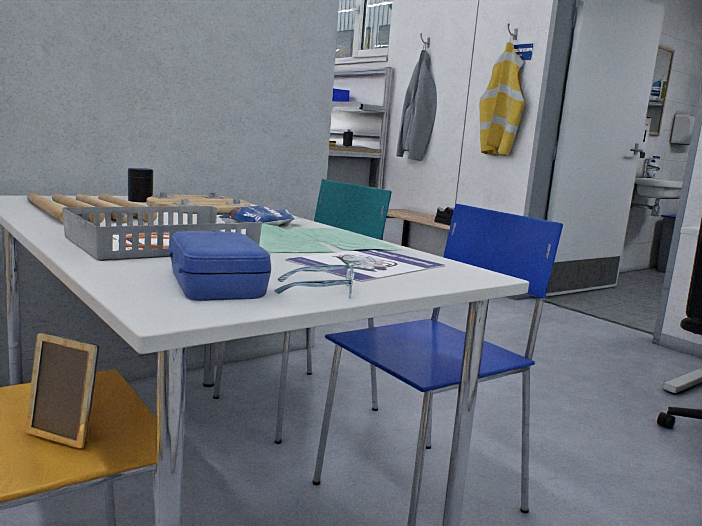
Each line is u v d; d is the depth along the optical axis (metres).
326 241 1.502
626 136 4.371
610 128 4.233
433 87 4.520
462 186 4.378
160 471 0.879
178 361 0.847
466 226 1.788
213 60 2.273
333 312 0.936
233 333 0.834
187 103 2.248
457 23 4.310
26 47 1.896
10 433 1.025
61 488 0.916
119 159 2.141
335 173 4.801
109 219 1.356
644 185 4.876
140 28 2.091
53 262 1.093
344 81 5.366
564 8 3.730
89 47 2.006
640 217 5.362
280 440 1.969
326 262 1.252
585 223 4.303
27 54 1.902
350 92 5.310
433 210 4.621
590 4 3.818
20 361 1.907
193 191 2.335
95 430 1.057
